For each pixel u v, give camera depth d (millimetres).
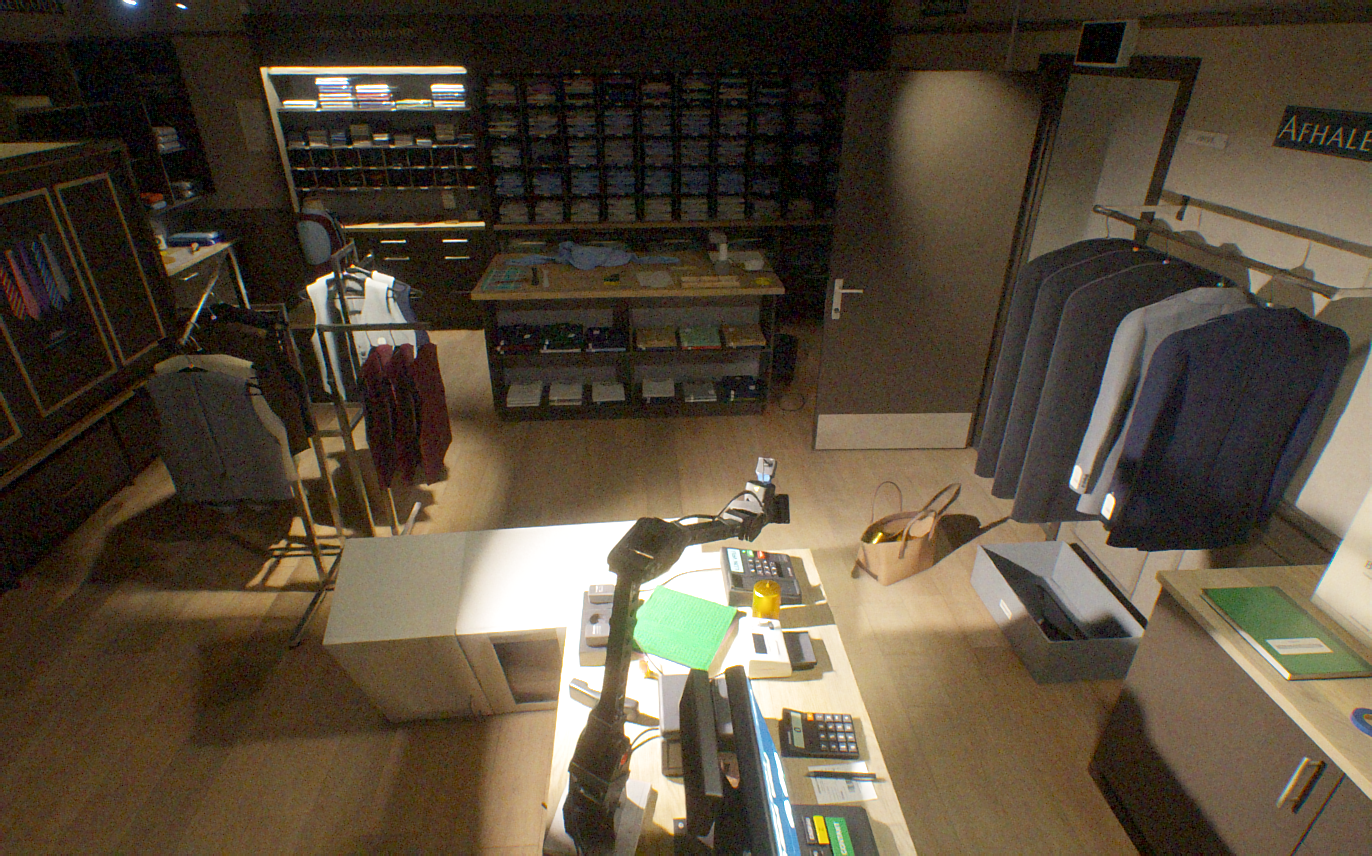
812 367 5568
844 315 4014
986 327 4066
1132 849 2243
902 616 3154
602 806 1251
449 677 2367
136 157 5015
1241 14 2344
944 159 3637
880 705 2731
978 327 4065
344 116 5945
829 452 4414
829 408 4285
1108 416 2227
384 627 2117
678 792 1398
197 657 2950
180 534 3689
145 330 4254
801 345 5973
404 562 2252
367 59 5361
